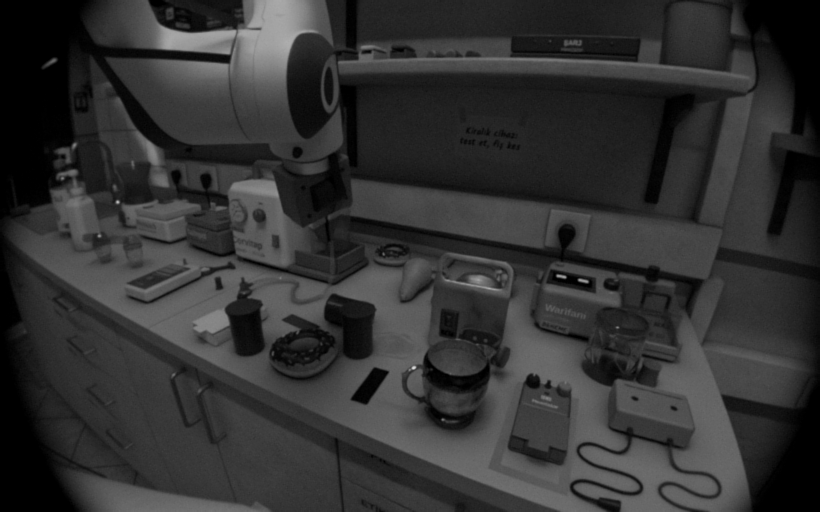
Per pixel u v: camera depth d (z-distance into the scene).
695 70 0.455
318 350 0.533
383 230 1.058
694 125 0.675
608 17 0.678
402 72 0.636
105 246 0.984
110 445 1.213
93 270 0.830
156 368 0.729
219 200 1.327
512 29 0.763
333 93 0.327
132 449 1.064
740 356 0.723
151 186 1.506
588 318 0.623
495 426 0.460
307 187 0.446
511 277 0.540
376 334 0.645
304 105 0.284
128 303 0.696
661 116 0.697
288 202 0.464
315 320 0.680
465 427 0.456
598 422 0.467
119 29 0.206
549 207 0.792
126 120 1.468
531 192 0.861
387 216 0.976
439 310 0.583
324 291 0.790
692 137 0.684
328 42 0.322
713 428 0.448
